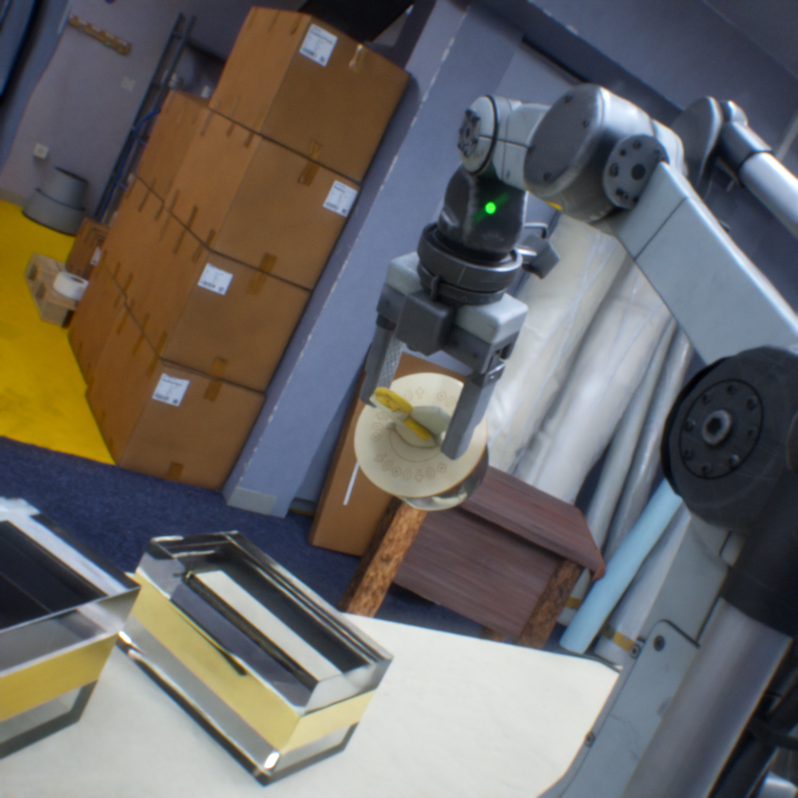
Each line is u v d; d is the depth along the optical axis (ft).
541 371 11.665
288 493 12.046
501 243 1.670
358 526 11.974
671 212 1.208
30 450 10.514
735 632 0.635
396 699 3.239
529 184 1.332
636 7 10.159
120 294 13.312
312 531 11.743
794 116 11.679
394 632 3.728
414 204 11.244
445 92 10.864
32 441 10.762
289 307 11.427
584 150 1.241
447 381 2.028
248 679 2.498
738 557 0.648
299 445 11.841
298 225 11.091
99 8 22.411
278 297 11.318
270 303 11.300
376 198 11.008
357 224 11.177
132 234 13.728
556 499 9.242
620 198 1.270
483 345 1.727
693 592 0.852
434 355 12.451
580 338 12.626
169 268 11.656
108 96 23.238
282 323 11.461
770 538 0.631
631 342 12.368
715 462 0.765
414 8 12.849
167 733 2.502
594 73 11.296
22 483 9.689
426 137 10.978
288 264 11.225
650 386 13.399
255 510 11.885
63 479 10.219
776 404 0.732
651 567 12.699
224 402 11.446
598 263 11.813
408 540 7.836
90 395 12.681
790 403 0.721
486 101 1.578
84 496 10.072
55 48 8.689
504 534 7.855
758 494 0.717
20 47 9.000
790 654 0.765
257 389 11.661
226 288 10.982
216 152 11.482
